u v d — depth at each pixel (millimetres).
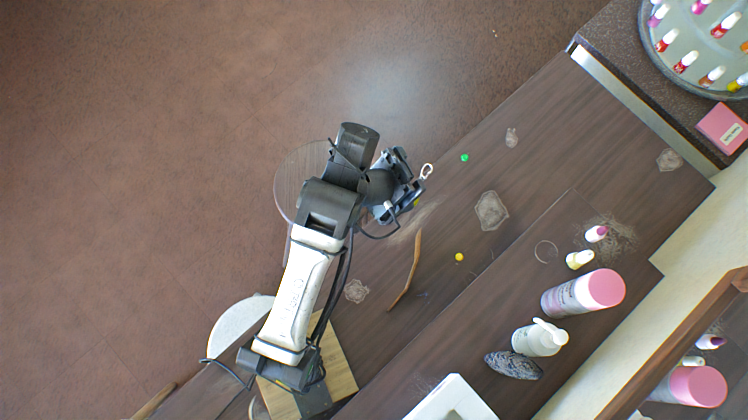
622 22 1531
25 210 2055
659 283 1084
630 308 1075
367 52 2269
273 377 811
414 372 1031
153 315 1971
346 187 776
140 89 2195
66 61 2217
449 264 1279
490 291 1075
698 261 1010
